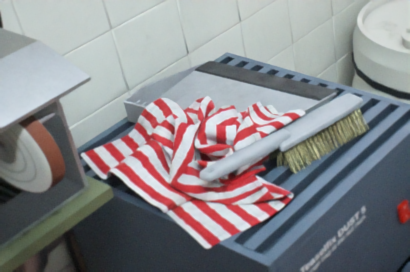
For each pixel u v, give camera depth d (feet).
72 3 4.144
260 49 5.578
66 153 3.210
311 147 3.825
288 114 3.768
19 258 3.037
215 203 3.579
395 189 3.976
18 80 2.713
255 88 4.357
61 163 2.775
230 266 3.421
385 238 4.065
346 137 3.870
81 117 4.456
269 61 5.714
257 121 3.820
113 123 4.669
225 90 4.370
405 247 4.308
